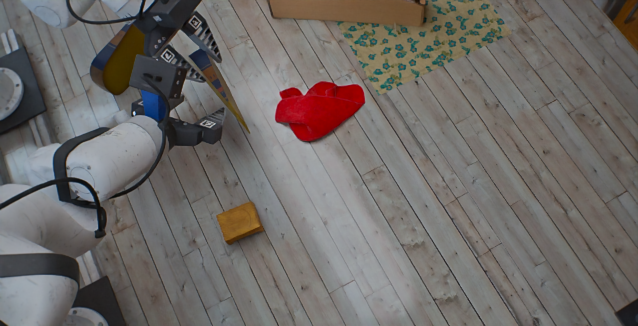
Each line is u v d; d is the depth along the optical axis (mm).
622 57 1136
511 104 1113
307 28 1207
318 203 1062
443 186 1060
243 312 997
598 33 1160
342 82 1154
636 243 998
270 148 1110
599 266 987
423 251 1017
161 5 850
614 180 1043
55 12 869
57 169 693
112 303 980
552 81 1126
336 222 1047
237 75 1175
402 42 1179
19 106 1140
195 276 1026
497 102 1116
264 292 1008
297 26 1211
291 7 1177
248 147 1113
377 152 1093
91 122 1156
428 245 1021
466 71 1146
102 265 1043
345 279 1007
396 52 1171
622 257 990
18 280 479
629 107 1095
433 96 1130
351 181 1074
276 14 1208
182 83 786
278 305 998
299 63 1176
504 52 1157
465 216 1036
